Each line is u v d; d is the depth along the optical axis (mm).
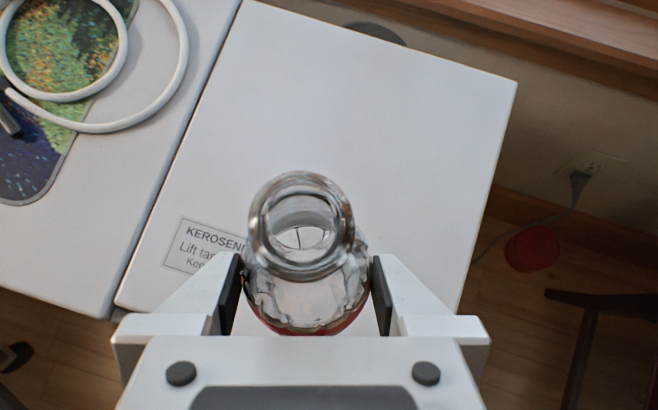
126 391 86
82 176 366
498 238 983
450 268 359
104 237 357
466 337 114
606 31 457
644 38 457
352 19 612
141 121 377
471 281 1030
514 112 690
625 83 542
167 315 117
